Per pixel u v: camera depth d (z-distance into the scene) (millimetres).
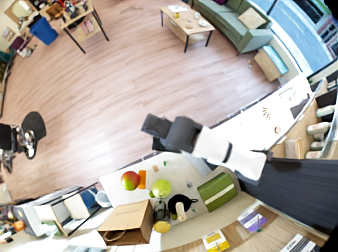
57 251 387
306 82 618
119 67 1802
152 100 1648
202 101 1577
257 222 259
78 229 785
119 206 630
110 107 1695
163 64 1732
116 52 1872
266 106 655
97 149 1610
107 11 2222
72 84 1861
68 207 1045
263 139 623
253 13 1026
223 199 521
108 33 2006
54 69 2021
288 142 315
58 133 1728
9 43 2178
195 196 619
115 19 2091
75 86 1843
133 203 632
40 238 521
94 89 1781
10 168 1744
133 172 621
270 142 611
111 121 1657
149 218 514
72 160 1621
